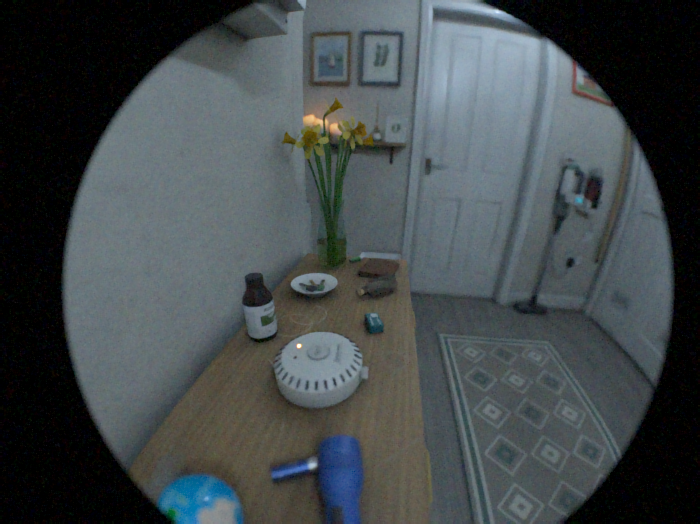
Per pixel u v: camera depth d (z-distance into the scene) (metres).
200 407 0.327
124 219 0.256
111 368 0.247
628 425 1.075
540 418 1.168
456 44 1.482
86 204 0.204
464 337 1.737
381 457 0.285
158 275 0.314
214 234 0.424
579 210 1.774
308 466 0.259
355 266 0.784
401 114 1.641
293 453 0.284
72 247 0.194
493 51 1.469
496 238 2.012
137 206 0.271
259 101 0.508
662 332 1.276
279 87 0.586
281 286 0.649
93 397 0.218
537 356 1.576
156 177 0.292
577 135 1.560
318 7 1.381
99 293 0.232
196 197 0.370
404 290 0.656
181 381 0.364
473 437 1.090
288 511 0.229
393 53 1.480
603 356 1.574
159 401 0.320
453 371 1.453
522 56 1.461
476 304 2.152
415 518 0.228
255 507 0.228
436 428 1.137
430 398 1.288
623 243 1.683
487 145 1.741
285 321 0.516
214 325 0.443
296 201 0.791
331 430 0.313
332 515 0.202
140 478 0.228
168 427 0.294
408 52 1.474
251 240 0.548
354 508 0.211
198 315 0.399
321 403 0.335
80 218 0.199
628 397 1.244
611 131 1.502
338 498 0.215
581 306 2.086
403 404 0.353
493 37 1.427
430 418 1.184
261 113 0.524
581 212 1.778
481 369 1.471
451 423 1.160
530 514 0.788
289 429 0.311
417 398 0.362
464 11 1.314
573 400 1.256
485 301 2.203
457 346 1.651
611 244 1.808
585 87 1.401
